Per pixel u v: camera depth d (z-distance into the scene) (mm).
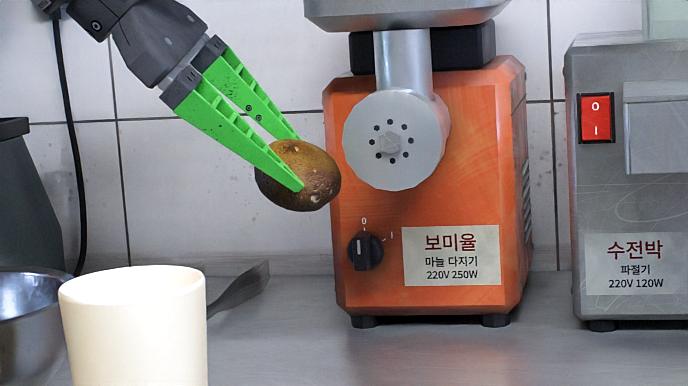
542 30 1136
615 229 938
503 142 963
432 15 896
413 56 909
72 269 1265
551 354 918
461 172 969
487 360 913
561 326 986
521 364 899
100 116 1232
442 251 981
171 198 1232
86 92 1231
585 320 998
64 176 1250
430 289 989
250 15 1186
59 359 758
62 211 1257
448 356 929
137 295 715
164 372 655
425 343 965
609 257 942
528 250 1087
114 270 711
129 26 809
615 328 967
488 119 958
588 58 922
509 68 1023
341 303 1010
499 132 960
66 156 1246
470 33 970
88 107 1233
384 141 868
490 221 971
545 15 1134
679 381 842
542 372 879
